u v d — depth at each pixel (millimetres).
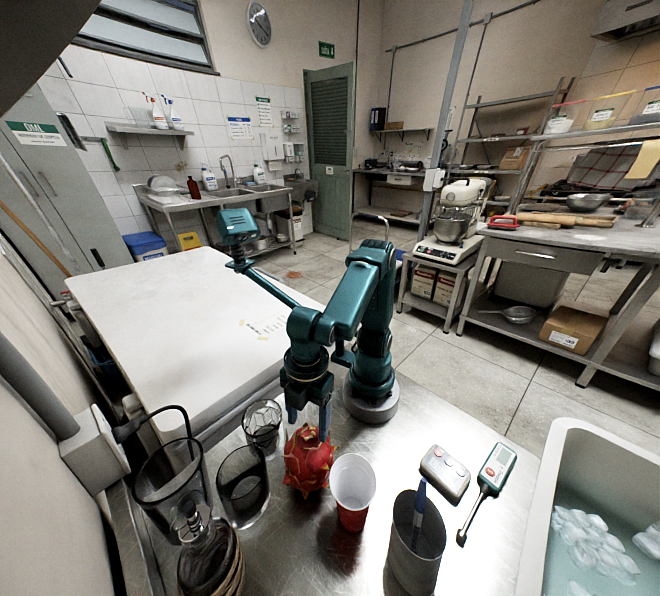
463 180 2097
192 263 1543
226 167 3442
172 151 3027
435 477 569
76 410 712
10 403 380
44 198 2234
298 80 3771
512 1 3553
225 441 660
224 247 3485
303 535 516
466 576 482
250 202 3186
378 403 673
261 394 859
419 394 755
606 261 3125
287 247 4151
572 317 1904
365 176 4817
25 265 2187
